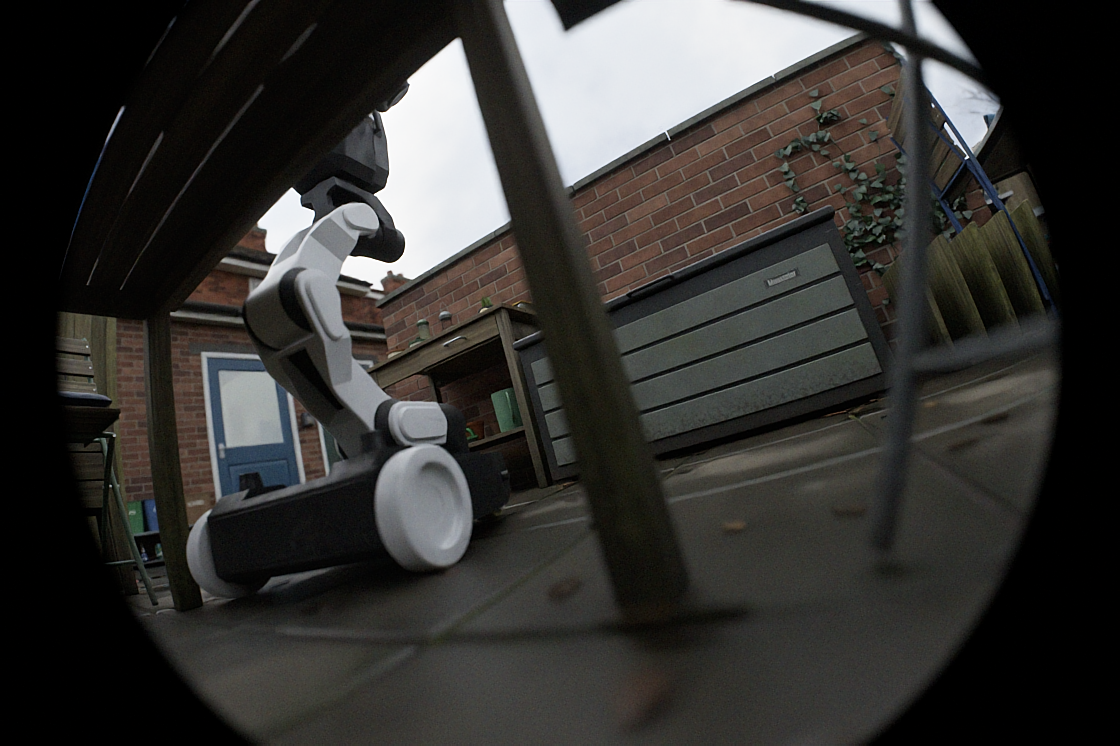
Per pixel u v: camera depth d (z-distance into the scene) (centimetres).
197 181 67.9
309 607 59.1
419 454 70.1
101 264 75.9
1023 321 117.4
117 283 83.8
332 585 76.1
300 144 62.7
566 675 24.9
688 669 21.8
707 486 75.2
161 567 288.6
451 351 208.9
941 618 17.3
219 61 49.9
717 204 206.5
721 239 204.5
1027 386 56.2
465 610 43.3
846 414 116.2
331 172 110.4
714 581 32.9
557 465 168.4
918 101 26.9
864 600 22.9
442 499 74.4
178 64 47.2
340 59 56.8
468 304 276.5
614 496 33.7
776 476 66.0
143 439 360.3
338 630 45.6
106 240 71.9
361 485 67.1
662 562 31.6
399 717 23.9
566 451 166.3
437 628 39.6
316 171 109.9
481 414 265.5
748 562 34.6
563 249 37.4
